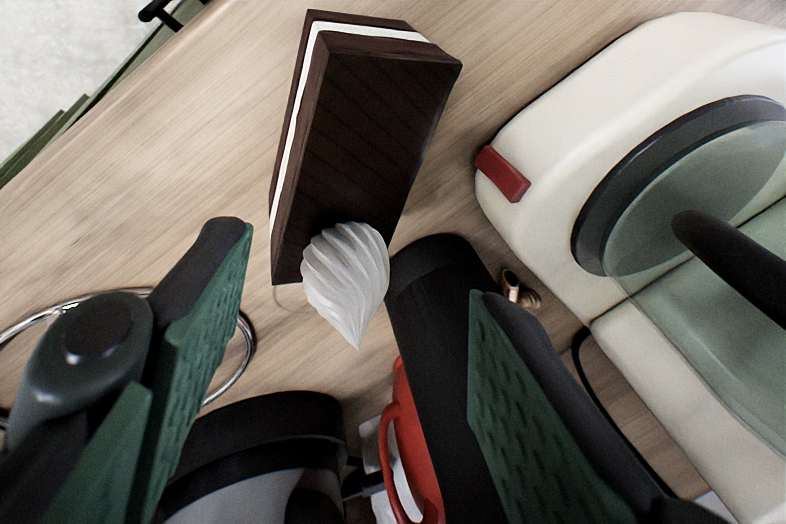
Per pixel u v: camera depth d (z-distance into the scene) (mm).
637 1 155
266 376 221
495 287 172
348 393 256
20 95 1013
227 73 126
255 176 149
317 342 217
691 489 232
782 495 128
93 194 135
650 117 126
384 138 99
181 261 58
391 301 182
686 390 156
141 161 133
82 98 1031
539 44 153
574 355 299
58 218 136
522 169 143
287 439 212
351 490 230
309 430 220
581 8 150
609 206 140
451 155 171
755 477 133
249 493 194
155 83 121
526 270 237
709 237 89
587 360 301
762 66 127
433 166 172
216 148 139
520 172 143
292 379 229
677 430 151
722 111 129
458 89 154
